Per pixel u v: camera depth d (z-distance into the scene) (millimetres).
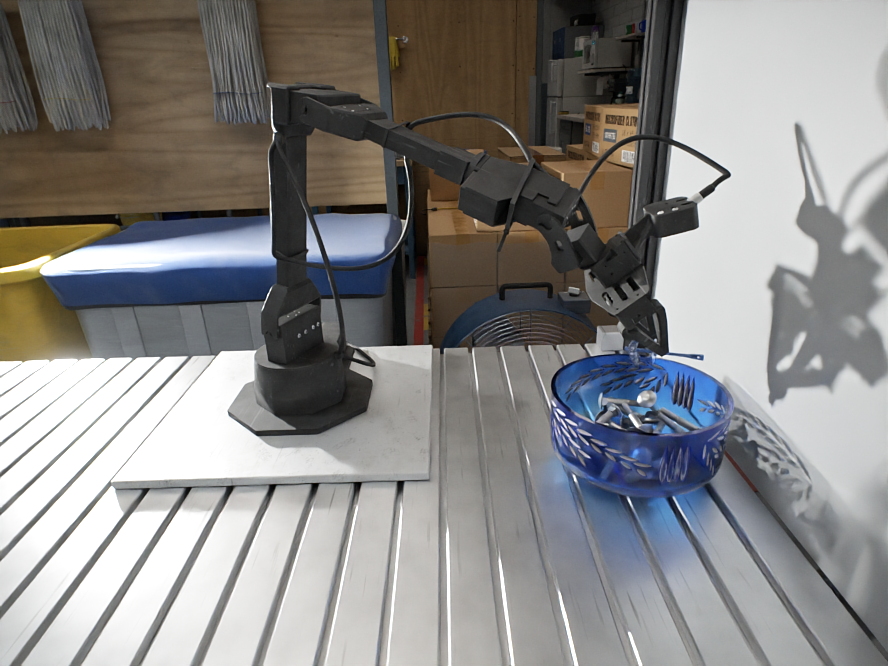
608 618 523
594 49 5567
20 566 607
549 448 774
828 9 530
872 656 480
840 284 525
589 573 572
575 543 611
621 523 636
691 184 834
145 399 940
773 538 608
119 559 611
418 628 520
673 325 917
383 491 701
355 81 1935
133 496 709
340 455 753
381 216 1961
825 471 555
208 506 686
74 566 604
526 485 722
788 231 602
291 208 758
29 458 793
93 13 1838
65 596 572
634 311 593
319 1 1843
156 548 624
